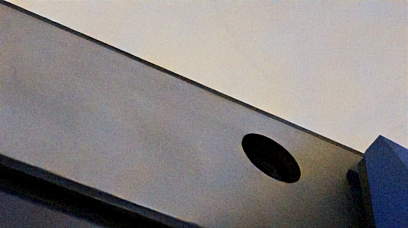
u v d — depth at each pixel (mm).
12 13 110
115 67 113
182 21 171
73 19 162
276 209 109
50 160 95
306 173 118
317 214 112
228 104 120
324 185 118
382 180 116
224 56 182
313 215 112
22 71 103
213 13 173
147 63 118
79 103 104
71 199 95
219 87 187
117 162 100
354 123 211
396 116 215
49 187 94
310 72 194
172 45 175
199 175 106
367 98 207
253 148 120
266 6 176
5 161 92
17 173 92
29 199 92
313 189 116
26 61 104
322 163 121
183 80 119
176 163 105
